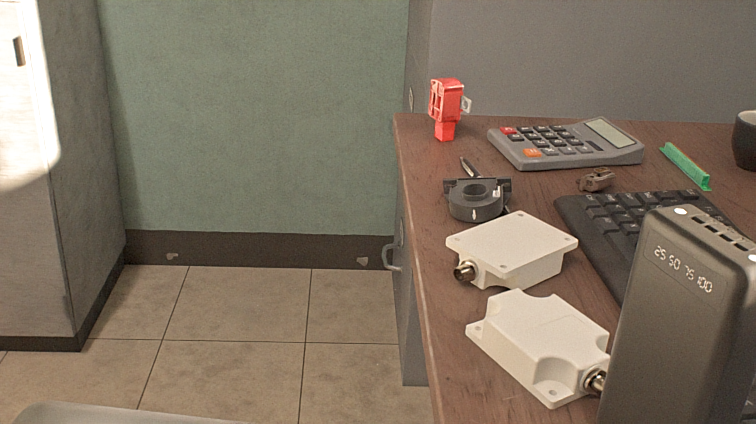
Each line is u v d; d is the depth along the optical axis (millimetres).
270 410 1536
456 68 1299
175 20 1720
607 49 1292
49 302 1563
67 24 1515
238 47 1753
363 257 2026
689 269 364
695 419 375
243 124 1841
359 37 1751
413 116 950
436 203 730
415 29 1536
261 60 1769
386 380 1637
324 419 1520
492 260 586
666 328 385
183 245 1992
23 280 1536
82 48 1606
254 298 1896
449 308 570
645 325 400
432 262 630
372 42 1757
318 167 1900
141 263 2013
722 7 1265
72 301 1587
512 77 1310
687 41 1290
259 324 1799
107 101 1786
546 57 1295
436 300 579
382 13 1727
